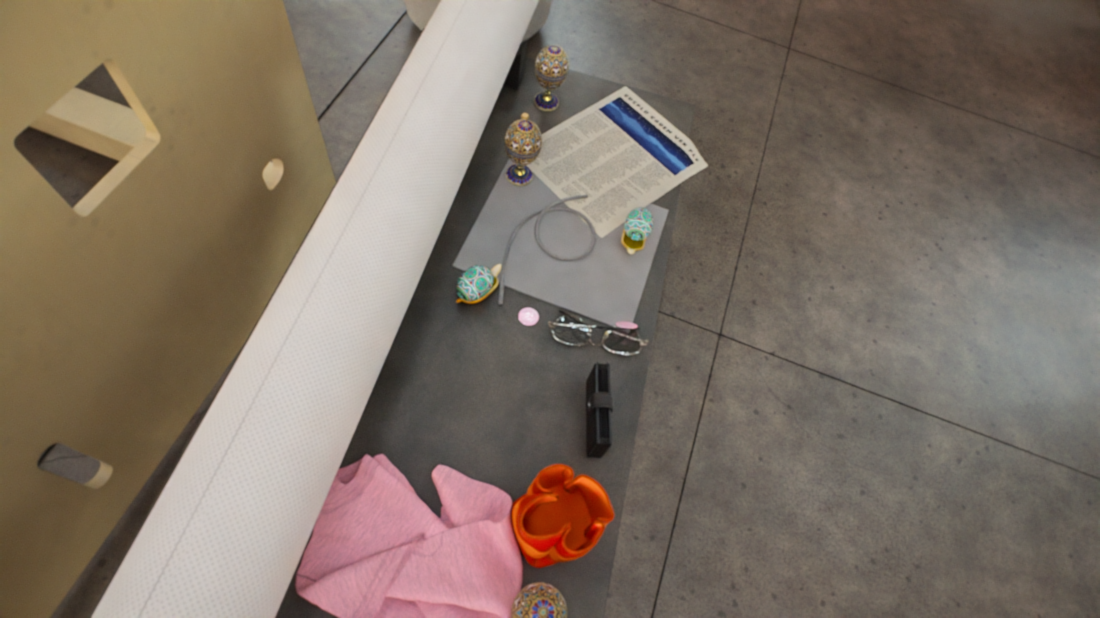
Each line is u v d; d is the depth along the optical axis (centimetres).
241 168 110.3
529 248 87.2
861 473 142.1
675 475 135.8
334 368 59.2
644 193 95.4
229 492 51.3
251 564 50.6
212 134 99.8
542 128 99.4
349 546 65.0
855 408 150.2
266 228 125.5
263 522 51.9
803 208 180.3
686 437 140.5
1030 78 228.2
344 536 65.3
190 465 52.9
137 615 46.3
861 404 151.0
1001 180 198.3
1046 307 174.5
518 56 96.9
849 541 133.9
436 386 75.7
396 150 71.5
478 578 62.9
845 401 150.8
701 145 187.3
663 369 148.2
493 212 89.4
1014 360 163.9
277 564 52.7
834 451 143.9
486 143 96.2
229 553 49.7
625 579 123.9
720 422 143.5
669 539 128.9
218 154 103.0
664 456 137.6
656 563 126.2
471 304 81.9
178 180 96.2
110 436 103.1
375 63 185.3
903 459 145.3
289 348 58.0
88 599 109.9
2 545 89.3
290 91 116.0
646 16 214.7
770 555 130.1
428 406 74.3
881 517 137.6
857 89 211.0
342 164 165.1
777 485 137.9
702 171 182.0
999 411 155.4
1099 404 160.7
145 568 48.2
